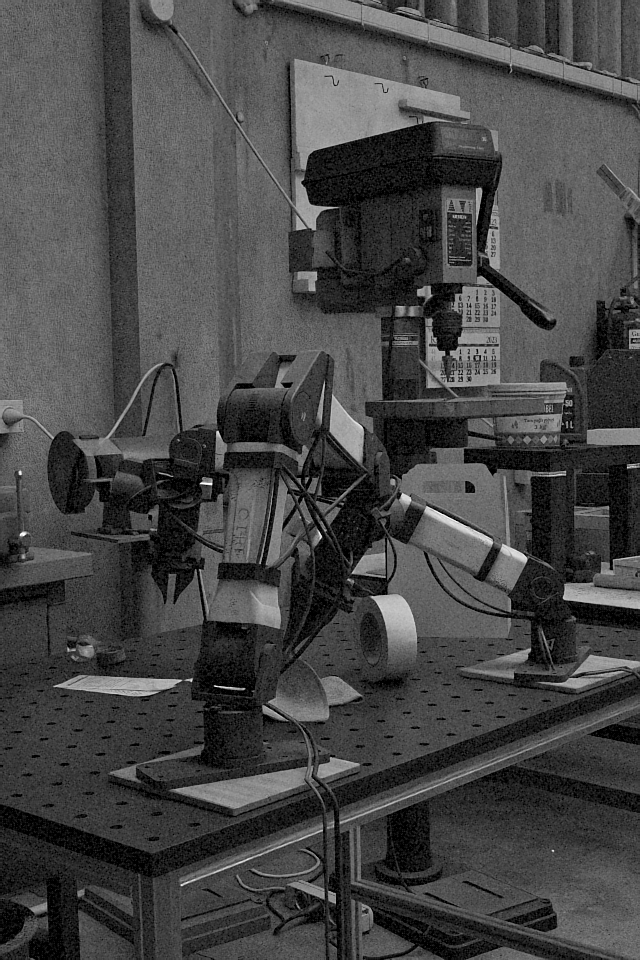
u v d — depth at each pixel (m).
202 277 3.399
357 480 1.648
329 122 3.839
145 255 3.257
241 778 1.421
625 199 4.244
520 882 3.175
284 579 3.809
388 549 2.200
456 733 1.615
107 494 2.831
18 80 3.084
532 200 4.681
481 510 2.167
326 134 3.832
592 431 3.547
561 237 4.828
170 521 1.905
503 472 4.604
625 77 5.221
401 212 2.900
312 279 3.762
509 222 4.580
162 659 2.073
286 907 3.059
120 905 2.941
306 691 1.758
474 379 4.347
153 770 1.422
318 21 3.833
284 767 1.447
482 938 2.413
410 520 1.875
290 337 3.793
